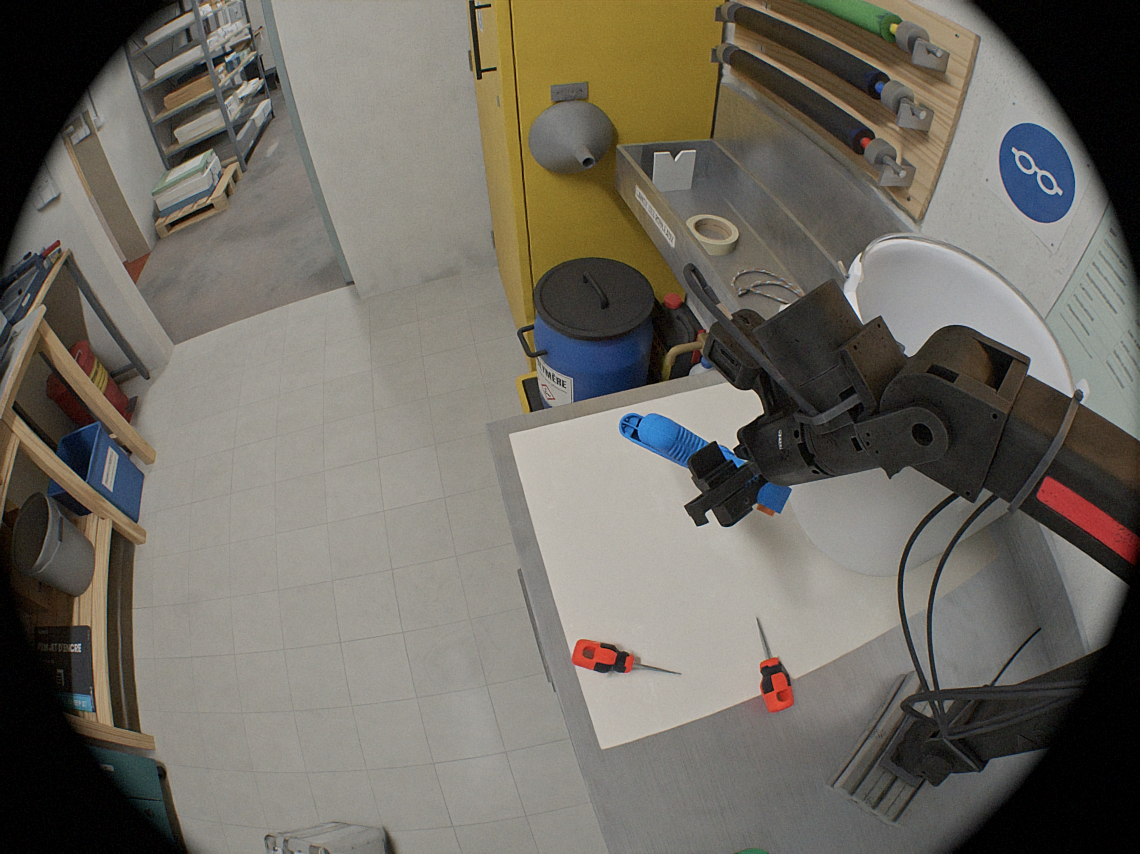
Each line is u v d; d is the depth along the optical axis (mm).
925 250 467
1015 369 187
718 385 711
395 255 2027
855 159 705
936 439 206
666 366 1490
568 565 575
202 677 1232
